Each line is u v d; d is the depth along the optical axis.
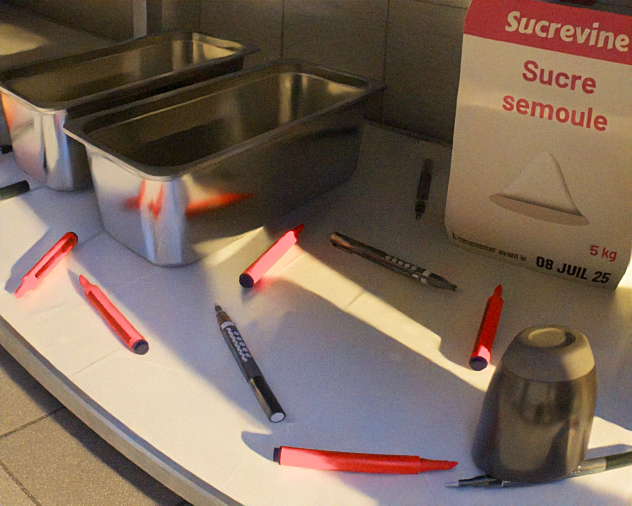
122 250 0.623
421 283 0.611
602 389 0.450
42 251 0.595
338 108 0.738
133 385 0.434
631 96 0.557
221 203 0.624
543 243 0.617
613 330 0.529
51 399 0.623
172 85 0.825
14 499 0.451
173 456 0.365
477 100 0.636
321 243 0.675
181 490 0.351
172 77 0.821
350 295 0.587
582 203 0.591
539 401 0.347
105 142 0.666
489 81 0.626
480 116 0.636
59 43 1.309
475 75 0.635
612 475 0.348
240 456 0.377
